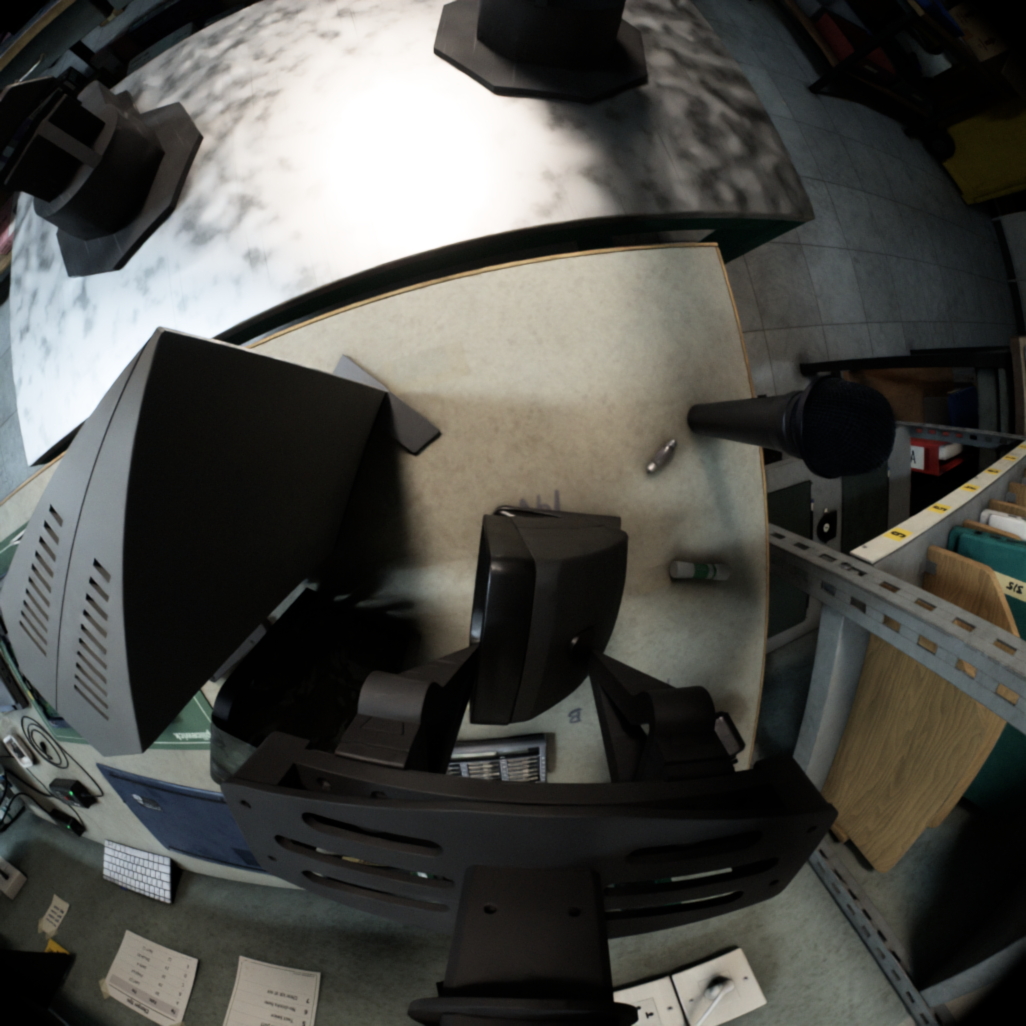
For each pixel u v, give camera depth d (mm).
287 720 166
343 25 184
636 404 271
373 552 279
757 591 316
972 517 267
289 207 239
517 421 267
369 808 61
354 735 92
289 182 233
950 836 178
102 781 328
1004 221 769
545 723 327
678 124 240
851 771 286
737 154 249
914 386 875
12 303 202
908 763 203
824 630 290
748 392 275
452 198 251
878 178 861
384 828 62
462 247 271
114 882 304
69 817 350
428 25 195
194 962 210
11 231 457
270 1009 177
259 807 65
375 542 278
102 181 150
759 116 235
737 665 333
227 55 173
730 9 633
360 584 284
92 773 324
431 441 266
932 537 261
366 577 283
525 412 266
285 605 283
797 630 688
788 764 76
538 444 272
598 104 233
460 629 298
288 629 216
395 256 259
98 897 253
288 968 251
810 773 320
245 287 251
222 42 164
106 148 130
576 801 74
